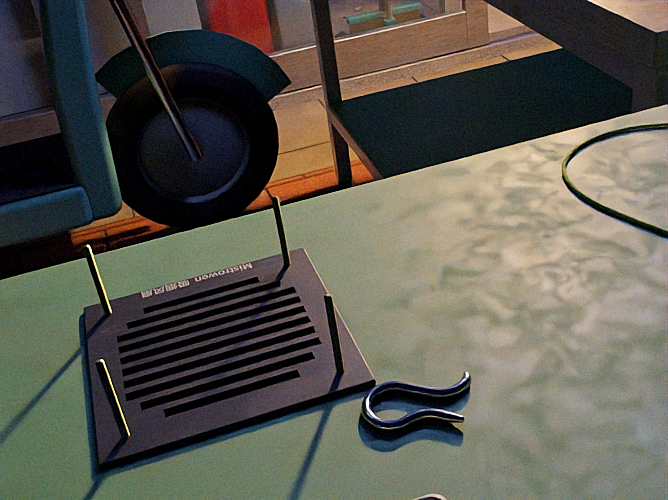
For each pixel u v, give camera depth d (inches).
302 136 95.69
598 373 15.87
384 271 19.51
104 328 18.82
